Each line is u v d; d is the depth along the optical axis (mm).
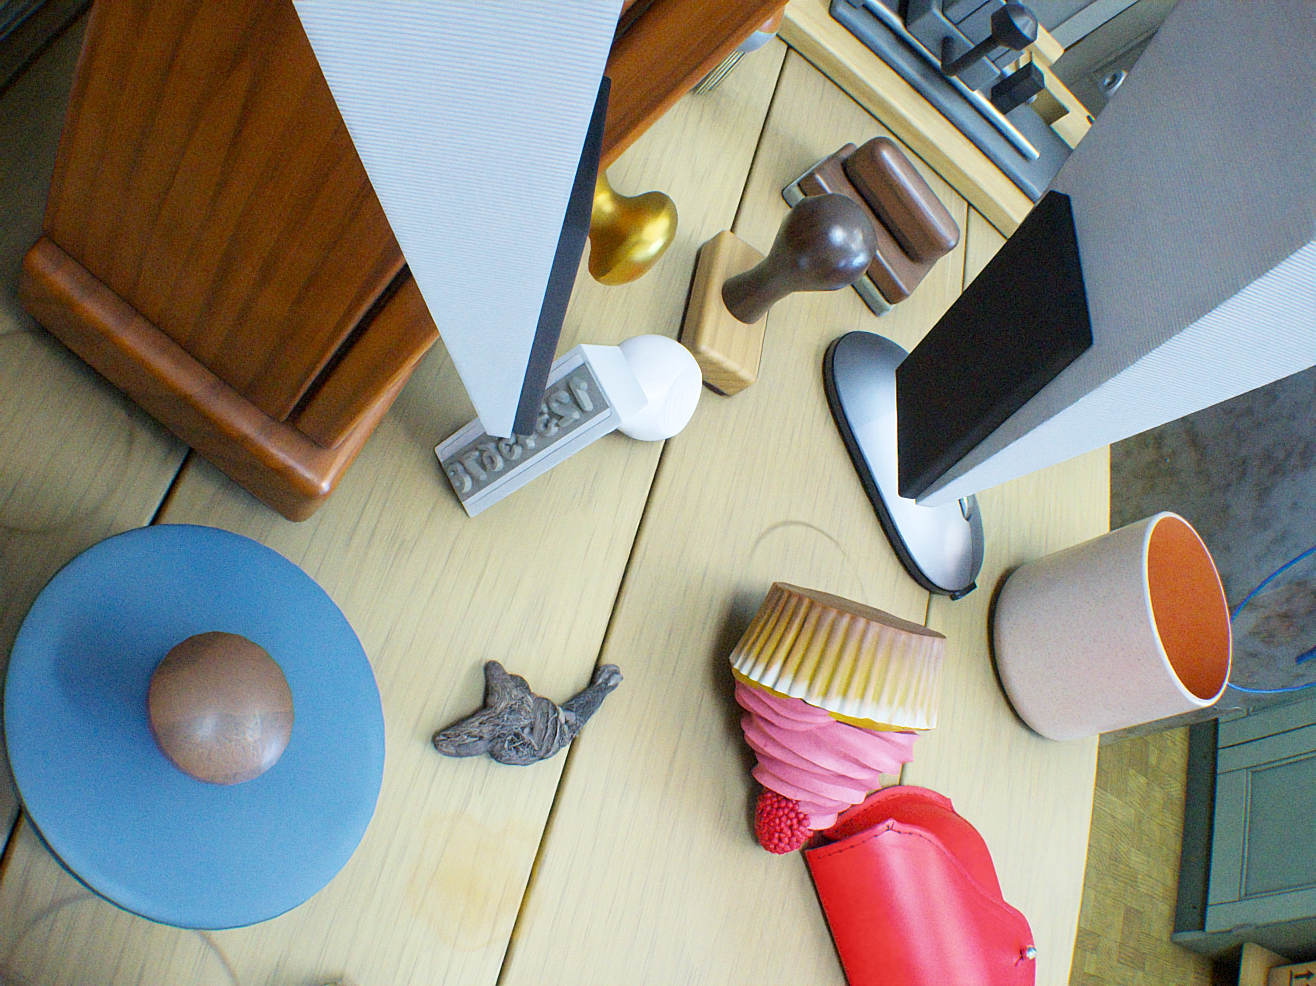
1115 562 369
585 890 276
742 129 431
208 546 192
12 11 230
